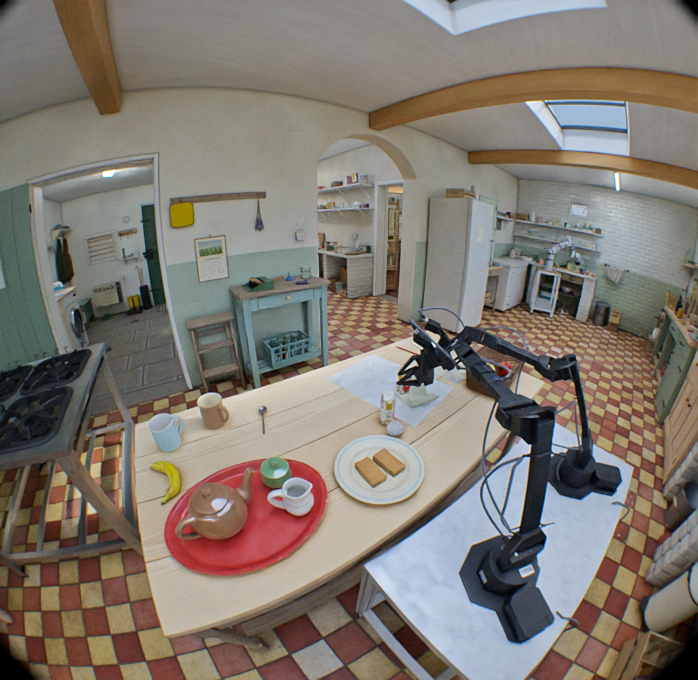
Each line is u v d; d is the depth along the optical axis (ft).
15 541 1.515
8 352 3.391
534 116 5.609
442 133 9.183
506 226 15.625
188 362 7.129
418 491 1.955
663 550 1.431
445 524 1.894
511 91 4.015
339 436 2.601
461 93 5.010
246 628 1.801
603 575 1.894
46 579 1.352
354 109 7.413
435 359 2.462
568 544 1.386
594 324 12.430
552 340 10.503
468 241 9.603
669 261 8.043
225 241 6.742
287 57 4.103
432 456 2.308
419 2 2.366
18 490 2.156
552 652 1.147
